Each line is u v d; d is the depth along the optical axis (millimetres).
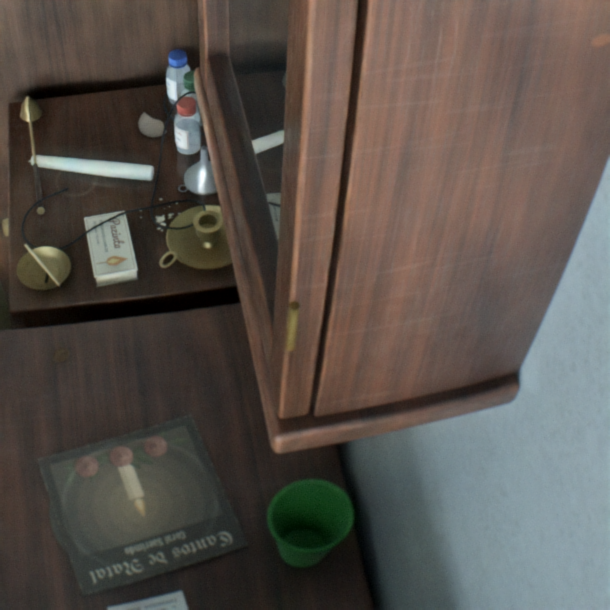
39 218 1305
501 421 524
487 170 368
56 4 1427
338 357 445
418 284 413
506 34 322
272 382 490
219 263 1216
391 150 353
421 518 702
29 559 889
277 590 845
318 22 310
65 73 1514
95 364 1091
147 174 1334
